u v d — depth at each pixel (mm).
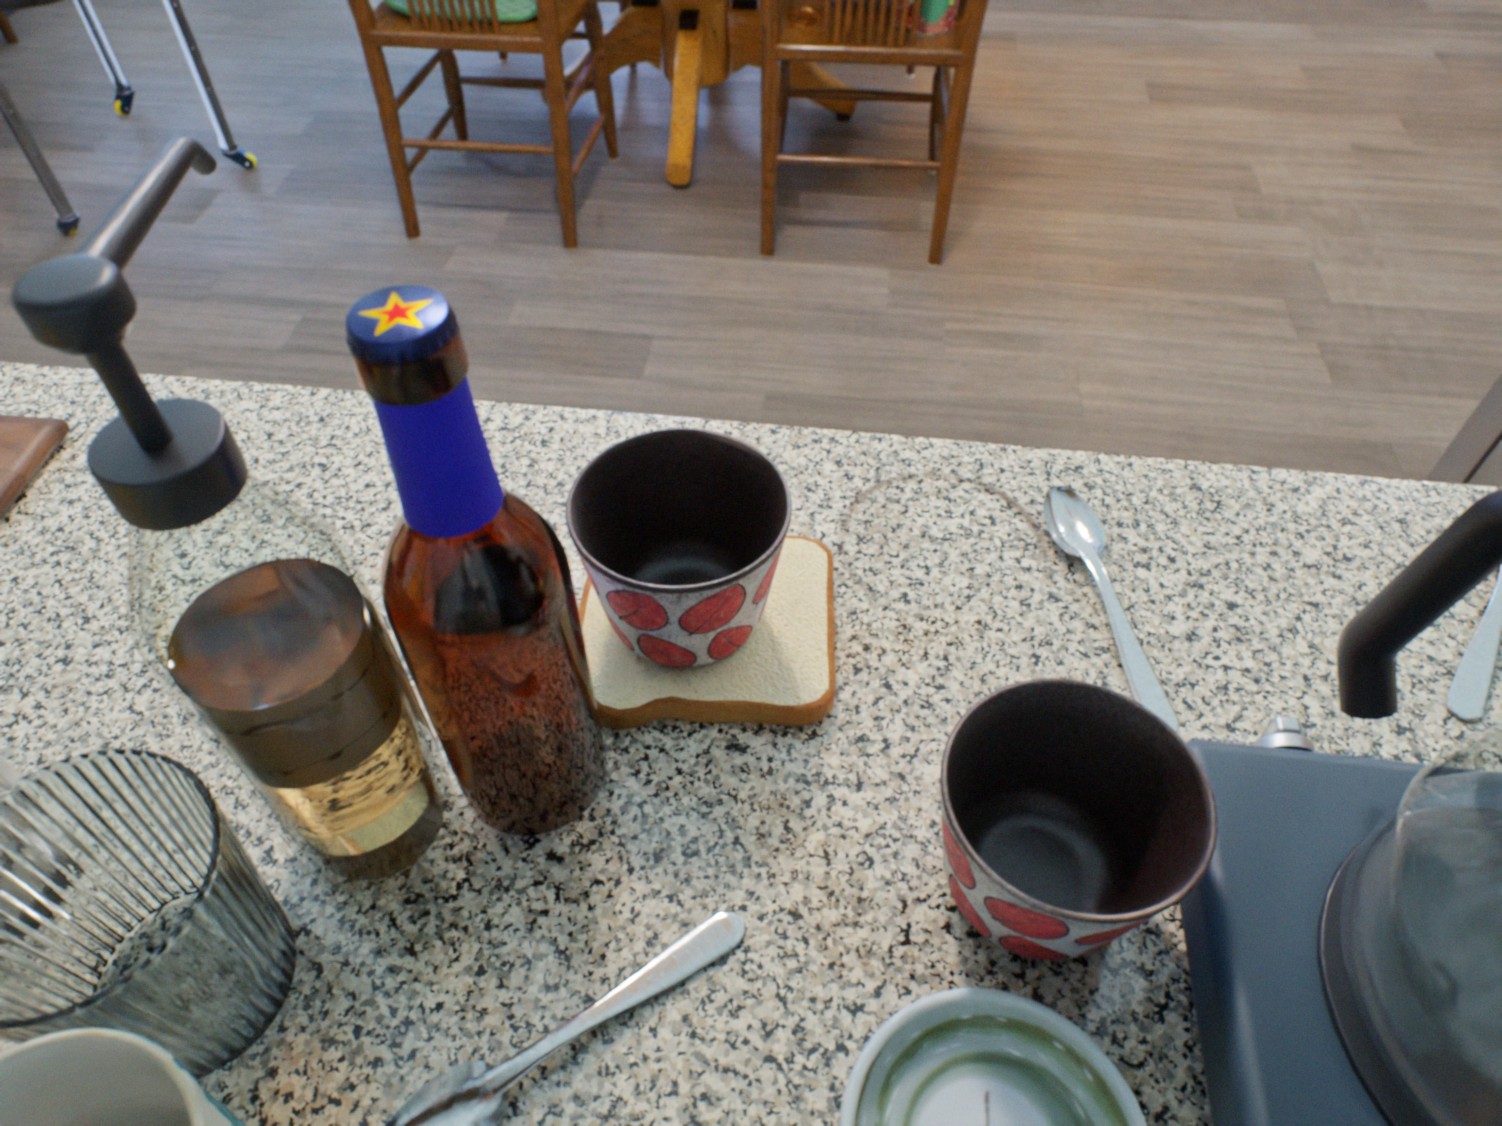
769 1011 359
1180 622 470
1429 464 1843
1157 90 2829
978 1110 330
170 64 2998
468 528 291
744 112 2757
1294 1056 310
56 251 2346
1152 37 3060
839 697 445
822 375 2021
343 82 2907
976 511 517
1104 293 2197
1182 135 2658
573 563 497
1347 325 2117
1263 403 1957
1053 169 2546
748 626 427
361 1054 351
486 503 291
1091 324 2125
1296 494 523
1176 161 2569
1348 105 2761
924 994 363
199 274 2278
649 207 2441
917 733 433
